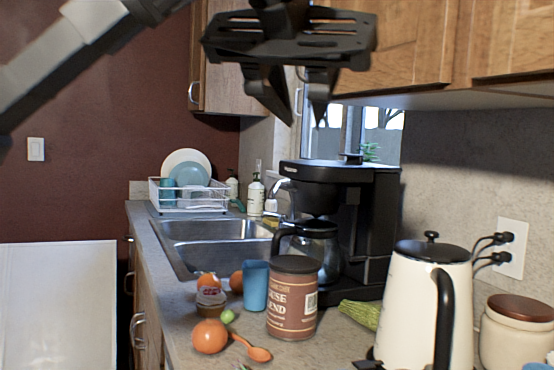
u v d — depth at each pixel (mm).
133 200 2299
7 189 2223
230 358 775
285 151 2140
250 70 403
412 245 713
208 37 397
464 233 1011
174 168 2194
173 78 2448
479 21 545
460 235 1022
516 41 497
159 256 1352
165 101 2447
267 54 365
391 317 703
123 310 2508
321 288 1023
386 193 1044
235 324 911
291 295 839
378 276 1065
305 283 840
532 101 721
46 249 1722
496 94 647
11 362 1553
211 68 2031
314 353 809
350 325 936
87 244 1778
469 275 683
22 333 1595
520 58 492
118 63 2336
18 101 294
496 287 918
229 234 1959
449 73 611
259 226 1872
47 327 1628
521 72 492
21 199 2252
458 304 668
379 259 1060
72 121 2292
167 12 309
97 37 285
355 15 369
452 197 1046
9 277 1645
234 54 399
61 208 2325
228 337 852
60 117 2269
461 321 672
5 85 289
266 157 2206
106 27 283
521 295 874
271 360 776
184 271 1218
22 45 2169
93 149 2345
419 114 1156
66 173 2312
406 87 692
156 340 1219
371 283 1060
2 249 1672
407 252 689
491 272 941
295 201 1058
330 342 855
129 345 2313
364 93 817
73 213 2349
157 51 2399
